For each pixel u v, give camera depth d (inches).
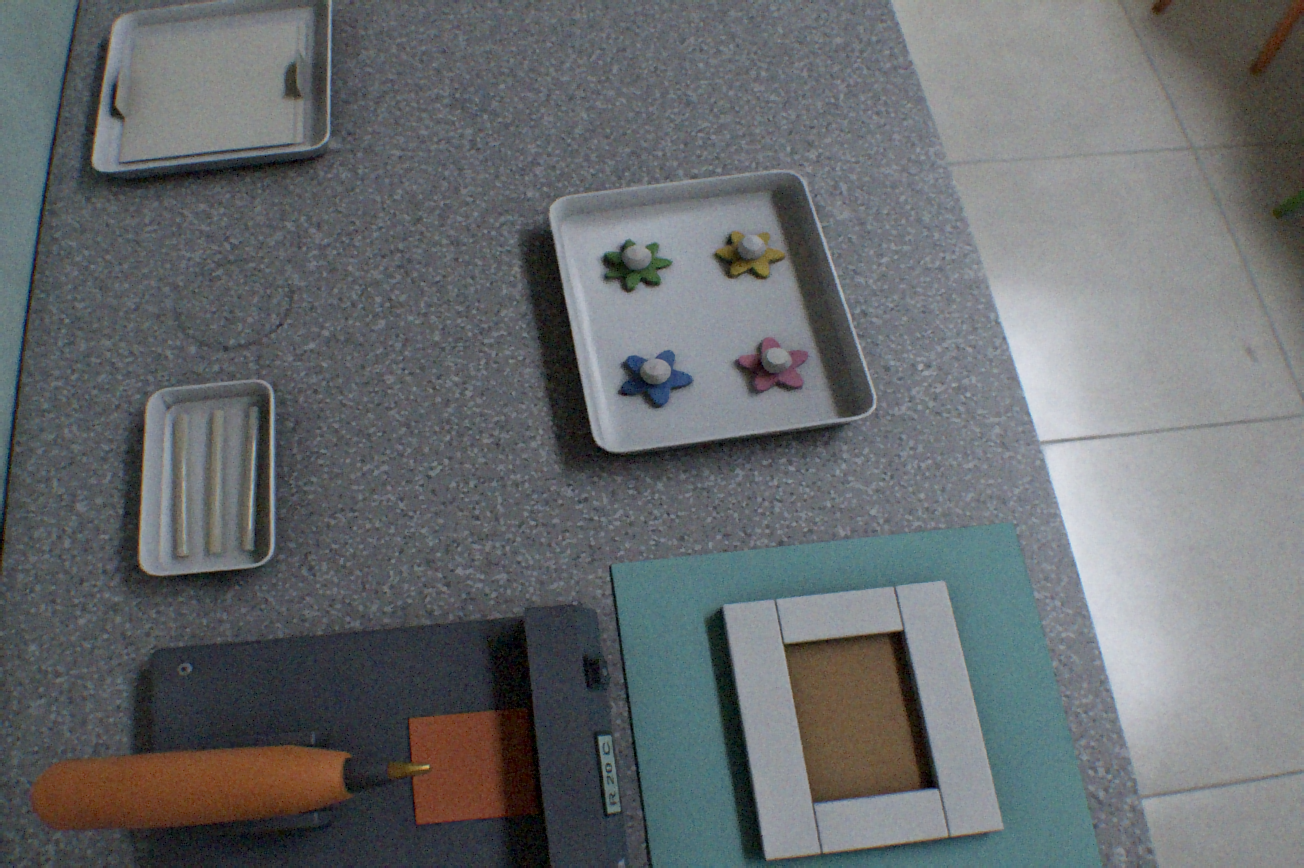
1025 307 64.77
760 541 22.75
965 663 21.55
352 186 26.68
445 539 22.83
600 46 28.56
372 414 24.06
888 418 23.91
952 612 21.99
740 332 24.72
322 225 26.20
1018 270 65.88
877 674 21.37
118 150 27.11
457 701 20.57
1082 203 68.00
